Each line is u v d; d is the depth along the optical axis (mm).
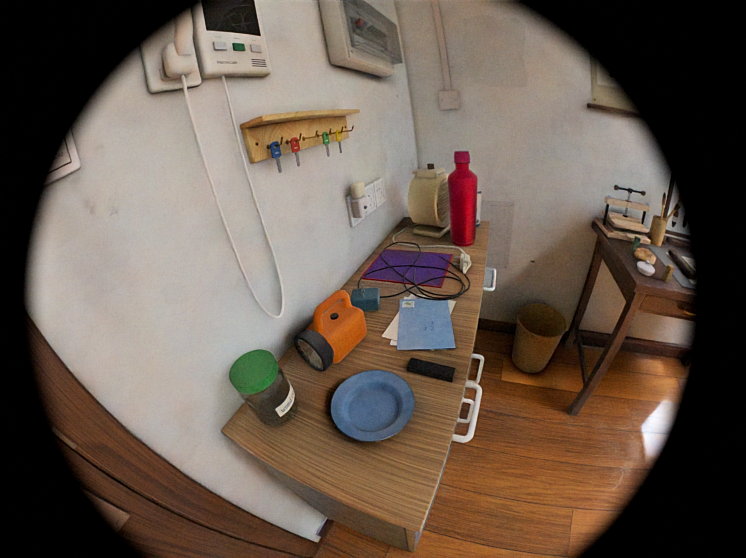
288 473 334
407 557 702
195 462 354
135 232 254
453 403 389
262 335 484
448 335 505
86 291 207
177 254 313
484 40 736
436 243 853
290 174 486
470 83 883
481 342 1512
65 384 176
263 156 401
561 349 1323
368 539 781
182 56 201
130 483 236
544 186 997
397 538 458
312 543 718
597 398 1010
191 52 207
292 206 508
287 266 523
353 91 624
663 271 574
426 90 982
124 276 249
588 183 880
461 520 778
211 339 382
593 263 997
